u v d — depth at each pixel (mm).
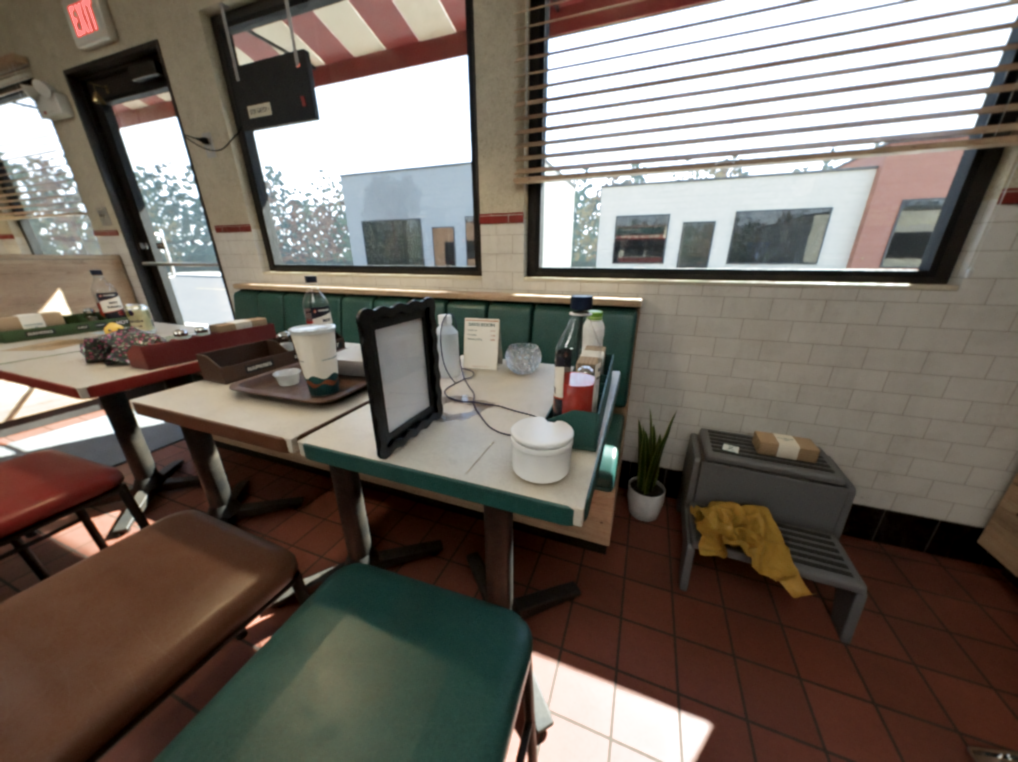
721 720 840
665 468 1568
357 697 474
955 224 1051
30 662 518
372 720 450
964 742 806
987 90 899
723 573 1225
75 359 1090
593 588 1170
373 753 421
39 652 530
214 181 1972
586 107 1225
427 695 475
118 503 1579
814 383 1267
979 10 857
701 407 1432
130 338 1060
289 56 1579
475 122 1434
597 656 972
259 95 1697
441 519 1476
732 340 1315
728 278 1298
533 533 1391
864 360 1195
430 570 1237
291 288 1908
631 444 1593
